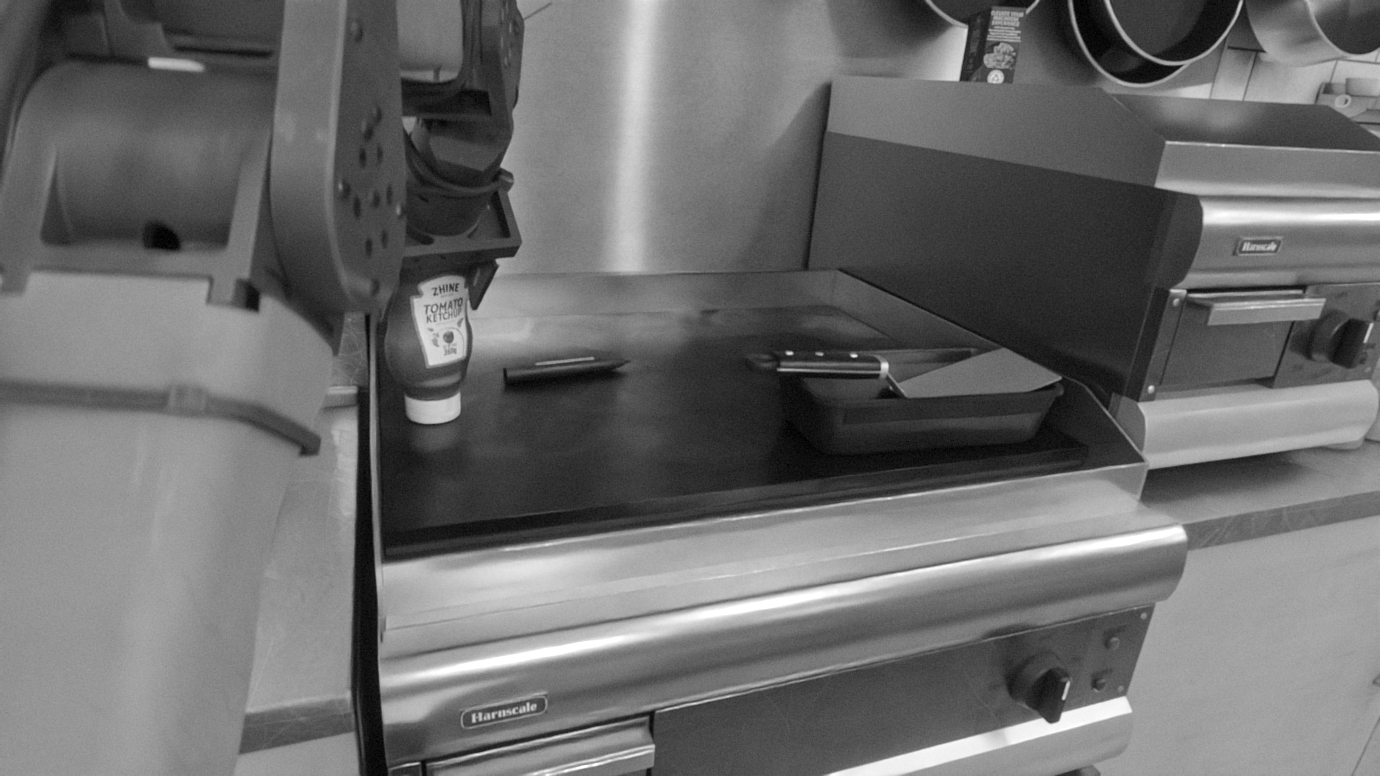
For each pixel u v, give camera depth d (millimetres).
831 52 1100
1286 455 818
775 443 684
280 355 195
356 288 210
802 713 570
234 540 185
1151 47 1165
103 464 172
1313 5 1296
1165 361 672
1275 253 650
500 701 460
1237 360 704
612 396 759
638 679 490
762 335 970
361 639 544
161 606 168
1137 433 682
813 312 1083
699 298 1052
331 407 780
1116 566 616
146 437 174
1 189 186
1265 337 706
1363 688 937
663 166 1077
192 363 177
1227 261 637
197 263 182
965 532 610
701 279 1043
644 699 499
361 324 775
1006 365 750
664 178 1083
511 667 460
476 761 483
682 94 1051
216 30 232
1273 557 772
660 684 498
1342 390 763
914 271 956
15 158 184
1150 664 766
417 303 628
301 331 205
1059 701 622
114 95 191
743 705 547
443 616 480
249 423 186
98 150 186
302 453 230
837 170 1101
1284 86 1404
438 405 670
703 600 511
